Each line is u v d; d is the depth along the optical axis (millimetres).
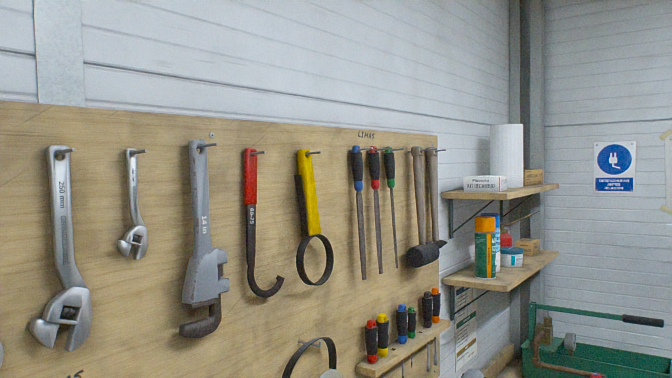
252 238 893
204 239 785
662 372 1913
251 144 912
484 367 1985
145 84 760
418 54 1497
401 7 1407
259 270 934
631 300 2048
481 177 1600
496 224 1709
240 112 919
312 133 1056
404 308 1339
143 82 757
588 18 2078
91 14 691
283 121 1014
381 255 1228
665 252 1971
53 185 616
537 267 1815
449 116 1691
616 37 2024
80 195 660
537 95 2154
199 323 785
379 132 1278
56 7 652
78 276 639
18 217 600
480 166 1940
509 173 1788
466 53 1805
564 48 2137
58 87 655
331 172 1113
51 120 629
